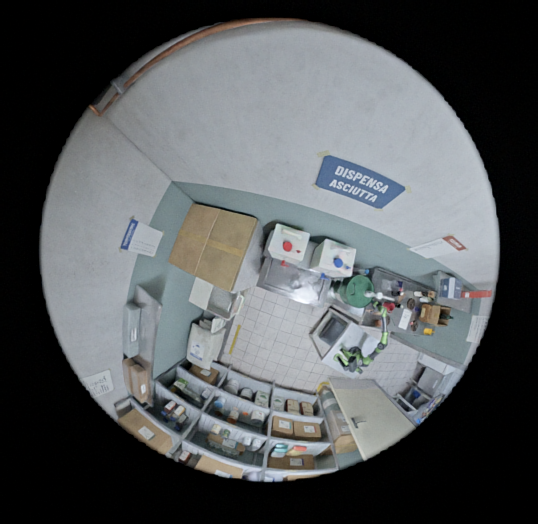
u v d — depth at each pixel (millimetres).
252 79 167
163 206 806
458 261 356
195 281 1426
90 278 369
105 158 301
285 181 517
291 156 380
